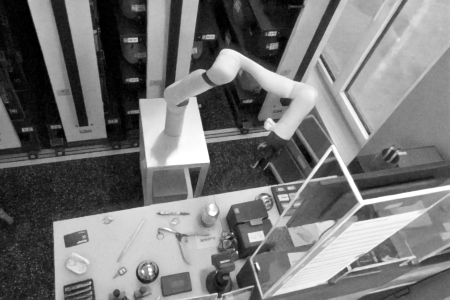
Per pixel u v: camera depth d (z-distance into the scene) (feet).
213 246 5.239
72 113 7.862
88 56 6.773
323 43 8.035
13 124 8.398
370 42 8.007
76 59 6.764
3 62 7.240
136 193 8.478
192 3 6.408
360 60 8.408
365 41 8.141
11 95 7.897
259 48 8.377
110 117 8.900
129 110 8.610
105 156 8.872
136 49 7.589
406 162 5.787
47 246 7.567
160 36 6.798
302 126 8.582
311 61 8.411
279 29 7.741
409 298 7.208
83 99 7.323
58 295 4.616
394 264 4.755
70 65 6.579
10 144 8.183
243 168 9.294
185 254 5.061
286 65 8.304
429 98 6.182
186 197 7.886
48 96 8.949
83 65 6.910
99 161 8.776
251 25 8.475
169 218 5.363
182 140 6.544
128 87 8.973
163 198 7.724
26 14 10.300
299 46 7.920
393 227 3.025
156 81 7.691
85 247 4.969
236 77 9.731
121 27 7.071
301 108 4.514
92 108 7.884
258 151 4.766
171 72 7.301
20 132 8.334
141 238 5.145
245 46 8.802
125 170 8.752
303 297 4.710
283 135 4.687
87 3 5.946
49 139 8.890
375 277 4.697
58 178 8.390
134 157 8.979
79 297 4.490
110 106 9.076
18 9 10.141
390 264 4.746
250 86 9.310
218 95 10.494
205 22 7.539
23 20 10.161
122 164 8.825
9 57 7.930
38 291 7.111
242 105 10.431
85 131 8.430
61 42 6.161
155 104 6.887
